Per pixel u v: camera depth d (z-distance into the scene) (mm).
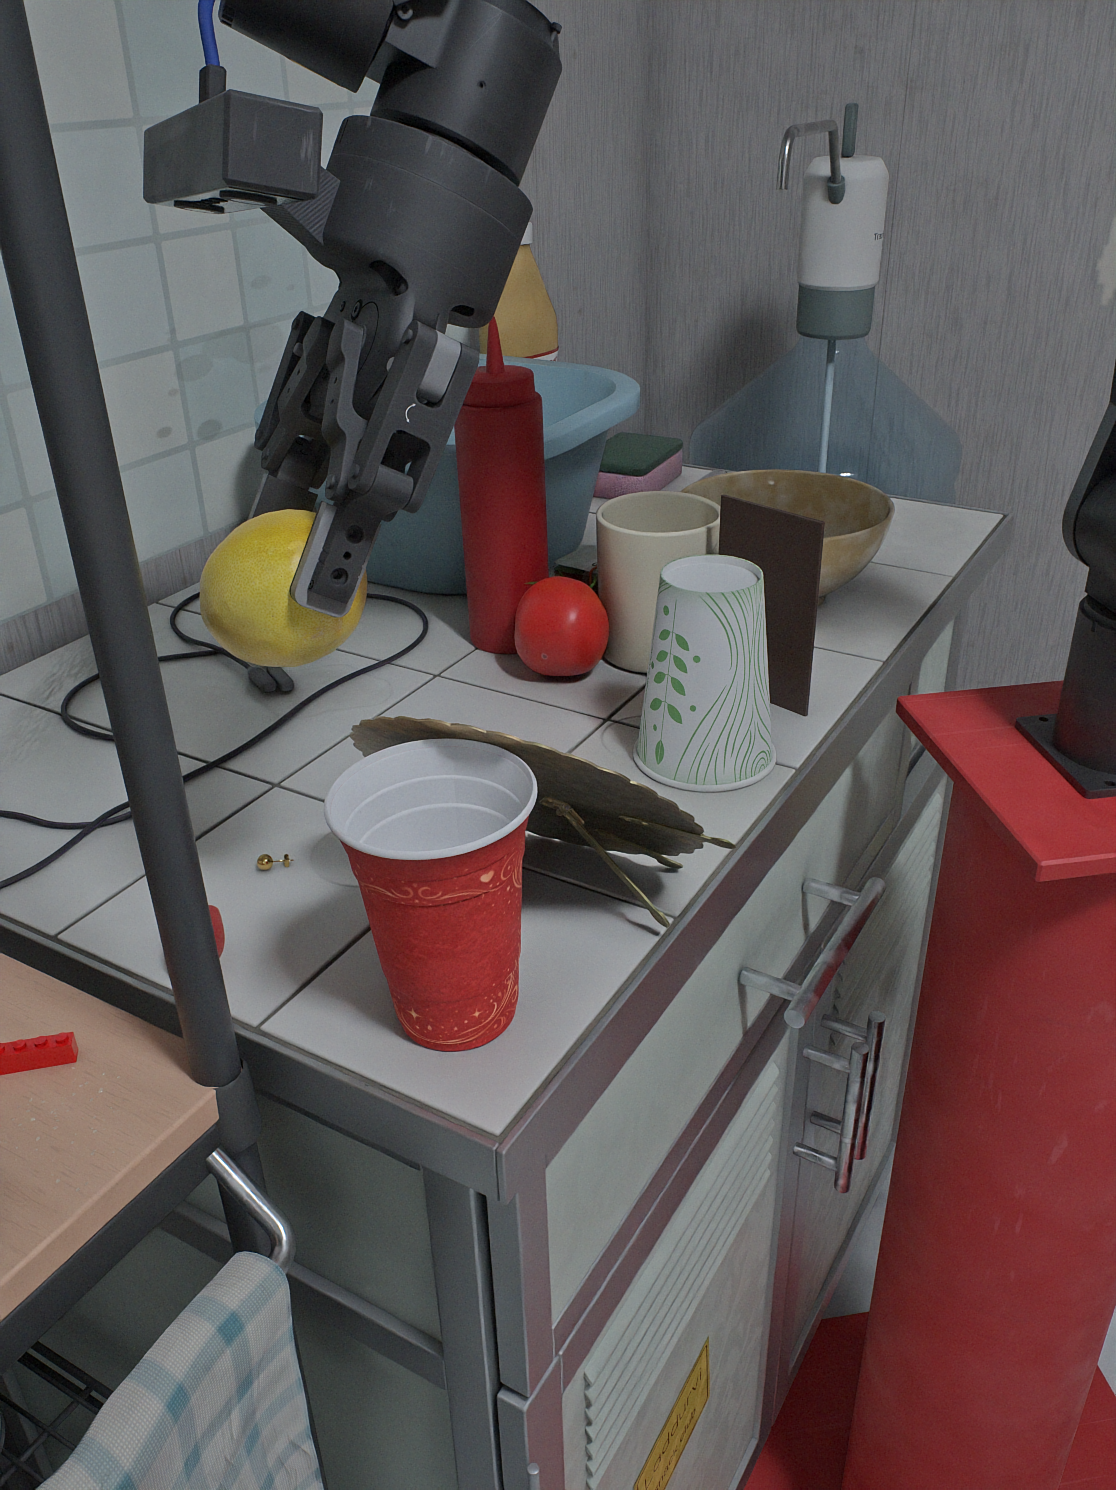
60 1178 453
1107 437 617
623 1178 604
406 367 412
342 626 473
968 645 1479
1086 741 651
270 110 373
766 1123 828
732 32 1309
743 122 1344
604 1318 626
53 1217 438
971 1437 867
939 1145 776
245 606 458
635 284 1461
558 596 756
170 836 432
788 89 1306
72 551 382
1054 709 722
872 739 827
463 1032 496
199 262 898
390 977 491
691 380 1508
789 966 780
